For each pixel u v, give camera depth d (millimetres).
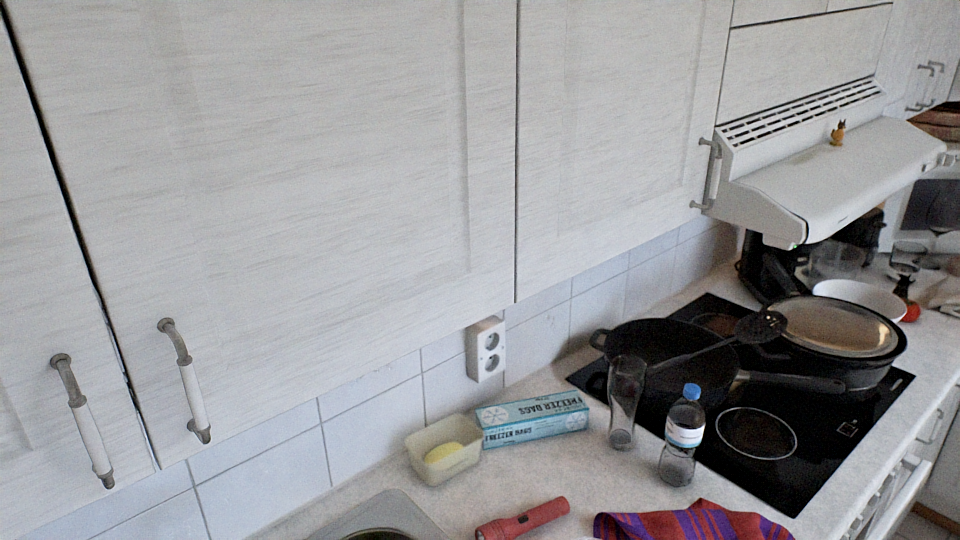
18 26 355
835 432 1205
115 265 431
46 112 377
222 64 433
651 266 1581
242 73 444
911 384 1340
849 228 1751
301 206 510
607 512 1011
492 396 1318
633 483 1102
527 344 1341
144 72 404
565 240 760
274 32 450
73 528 814
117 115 402
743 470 1120
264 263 505
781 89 1006
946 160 1133
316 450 1045
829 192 932
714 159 926
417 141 565
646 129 795
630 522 1018
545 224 725
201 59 424
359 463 1123
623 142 772
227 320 504
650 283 1606
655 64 762
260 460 976
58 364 420
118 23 386
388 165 553
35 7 357
